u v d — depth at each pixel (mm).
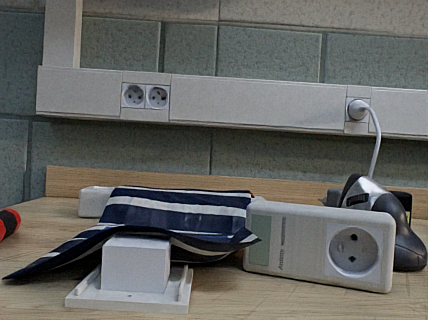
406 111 740
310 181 788
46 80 732
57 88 732
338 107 738
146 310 257
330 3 788
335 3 788
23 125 790
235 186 778
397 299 310
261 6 786
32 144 792
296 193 780
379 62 793
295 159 797
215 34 788
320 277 333
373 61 793
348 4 788
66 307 256
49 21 748
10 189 793
